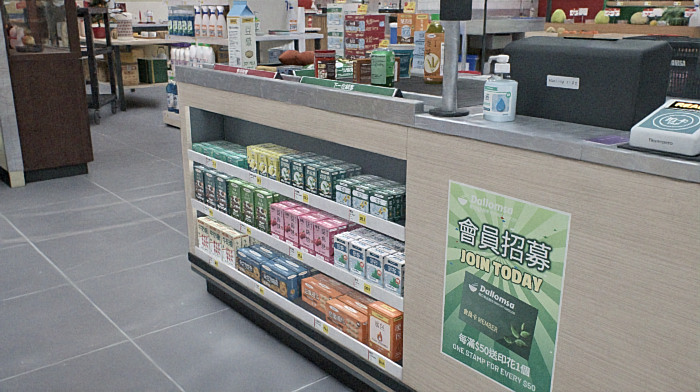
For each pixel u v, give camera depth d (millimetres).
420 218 1524
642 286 1128
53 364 2106
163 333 2301
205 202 2414
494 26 8368
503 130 1291
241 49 2332
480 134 1336
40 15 6006
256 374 2046
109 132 5880
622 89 1270
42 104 4166
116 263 2921
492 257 1376
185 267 2875
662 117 1117
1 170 4240
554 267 1260
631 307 1151
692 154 1041
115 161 4802
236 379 2019
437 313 1538
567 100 1366
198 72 2233
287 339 2205
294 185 1930
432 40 1976
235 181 2222
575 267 1224
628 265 1141
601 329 1206
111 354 2165
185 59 5830
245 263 2255
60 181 4268
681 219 1055
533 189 1265
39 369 2077
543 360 1321
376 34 6633
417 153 1493
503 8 9607
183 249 3085
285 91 1850
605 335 1201
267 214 2081
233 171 2174
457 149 1397
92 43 6068
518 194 1295
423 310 1574
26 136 4147
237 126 2417
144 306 2506
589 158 1157
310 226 1905
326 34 10396
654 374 1140
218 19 5265
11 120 4033
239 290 2279
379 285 1706
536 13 10129
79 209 3687
